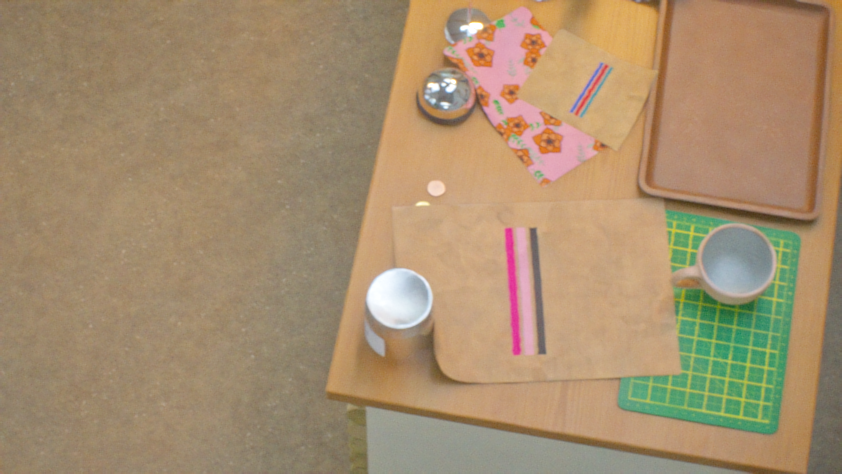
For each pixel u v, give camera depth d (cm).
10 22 383.5
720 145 267.2
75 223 365.3
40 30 382.5
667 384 253.2
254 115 373.8
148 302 358.5
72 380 352.5
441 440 270.7
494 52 273.8
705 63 272.5
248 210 365.7
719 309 257.4
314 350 354.1
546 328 257.0
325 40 380.2
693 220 262.7
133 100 375.7
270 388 351.3
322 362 353.1
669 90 270.8
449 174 266.5
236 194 367.1
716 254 258.4
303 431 347.8
